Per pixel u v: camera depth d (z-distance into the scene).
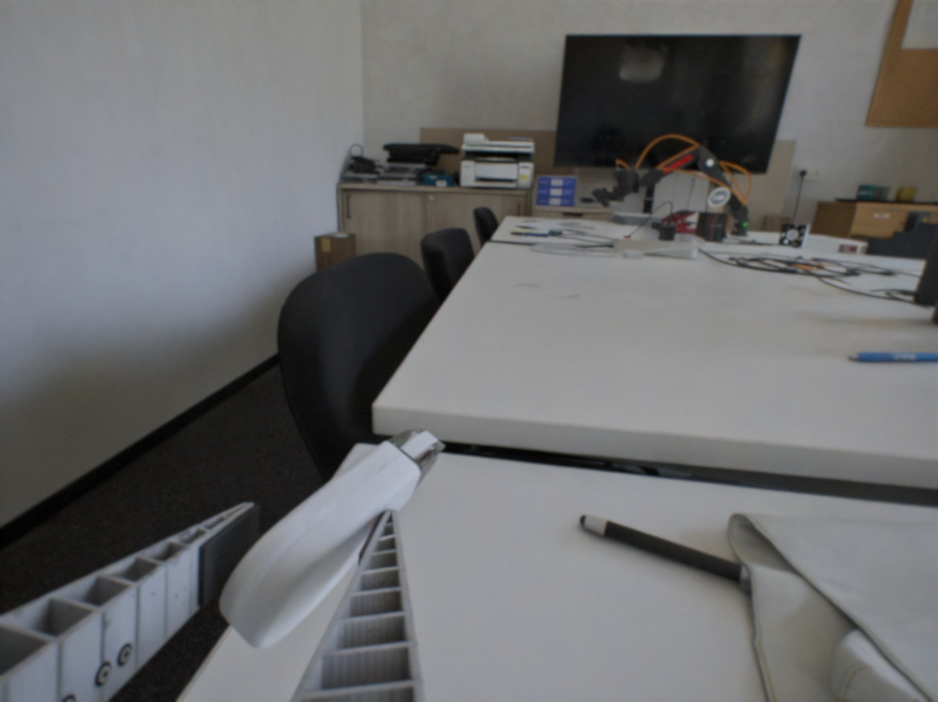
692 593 0.250
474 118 3.226
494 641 0.219
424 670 0.205
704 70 2.568
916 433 0.373
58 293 1.305
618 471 0.823
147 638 0.103
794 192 3.053
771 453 0.353
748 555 0.271
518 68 3.091
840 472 0.351
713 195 1.596
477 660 0.210
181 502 1.417
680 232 1.950
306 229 2.676
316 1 2.555
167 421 1.751
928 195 2.937
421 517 0.299
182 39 1.659
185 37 1.672
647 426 0.369
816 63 2.826
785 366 0.510
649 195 2.906
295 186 2.514
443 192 2.904
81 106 1.321
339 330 0.460
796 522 0.277
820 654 0.215
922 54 2.720
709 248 1.495
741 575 0.253
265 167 2.228
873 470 0.347
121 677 0.095
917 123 2.821
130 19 1.448
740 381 0.464
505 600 0.241
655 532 0.293
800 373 0.492
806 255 1.576
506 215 2.890
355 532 0.139
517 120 3.187
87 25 1.315
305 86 2.523
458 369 0.467
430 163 3.202
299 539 0.130
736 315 0.716
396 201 2.993
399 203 2.994
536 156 3.217
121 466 1.557
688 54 2.552
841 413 0.404
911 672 0.200
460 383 0.435
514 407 0.392
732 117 2.629
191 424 1.860
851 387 0.460
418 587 0.247
